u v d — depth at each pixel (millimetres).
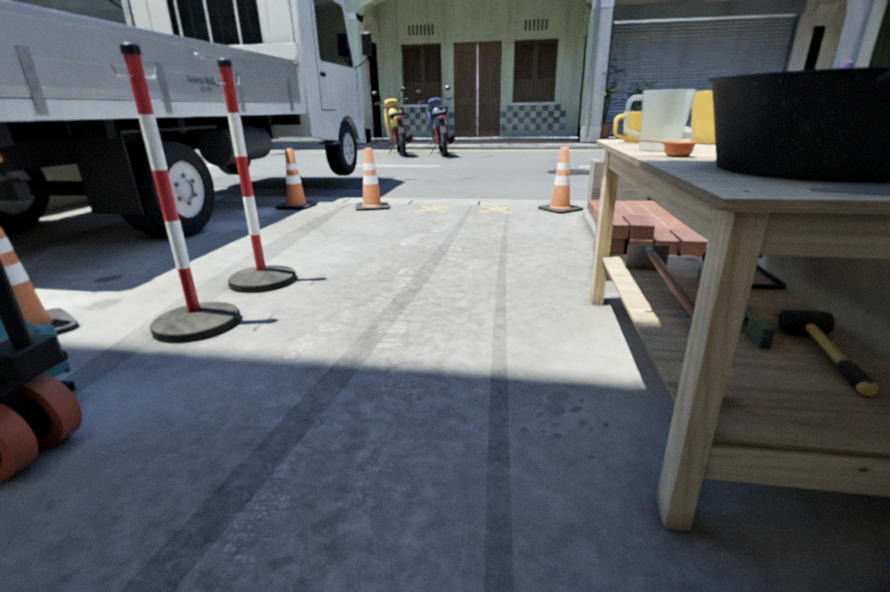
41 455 1073
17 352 912
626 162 1349
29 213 3214
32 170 3221
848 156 686
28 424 1039
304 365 1436
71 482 993
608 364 1414
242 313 1814
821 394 910
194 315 1660
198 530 874
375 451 1069
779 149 734
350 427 1151
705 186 692
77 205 4038
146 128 1440
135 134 2971
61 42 2048
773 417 846
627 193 3276
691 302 1230
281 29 4189
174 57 2703
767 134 740
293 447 1086
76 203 4030
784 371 990
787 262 1585
